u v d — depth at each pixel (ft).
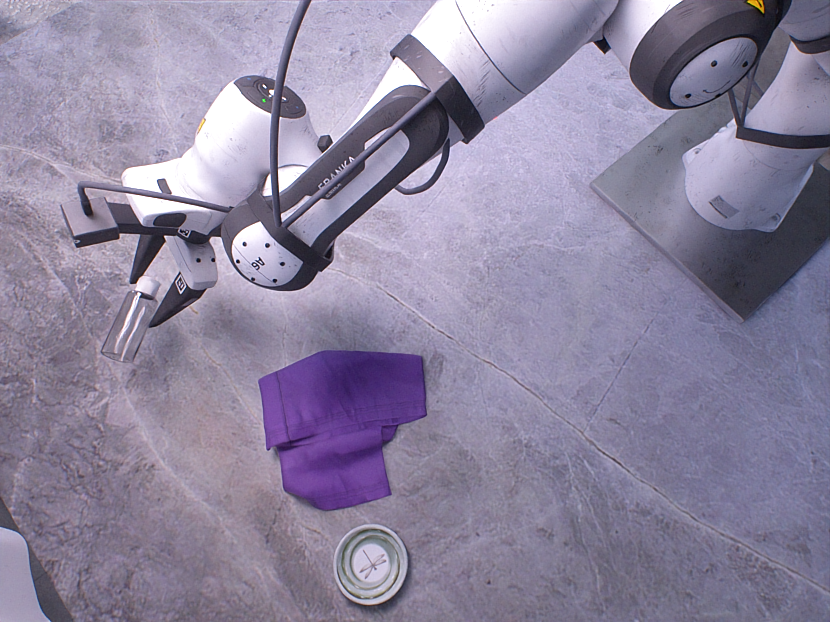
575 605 2.411
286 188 1.659
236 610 2.386
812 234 2.956
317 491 2.477
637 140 3.192
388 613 2.391
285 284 1.785
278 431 2.506
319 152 1.918
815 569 2.472
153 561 2.443
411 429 2.644
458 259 2.934
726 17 1.344
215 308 2.826
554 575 2.448
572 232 2.995
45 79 3.269
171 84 3.271
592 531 2.509
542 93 3.289
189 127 3.176
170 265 2.899
